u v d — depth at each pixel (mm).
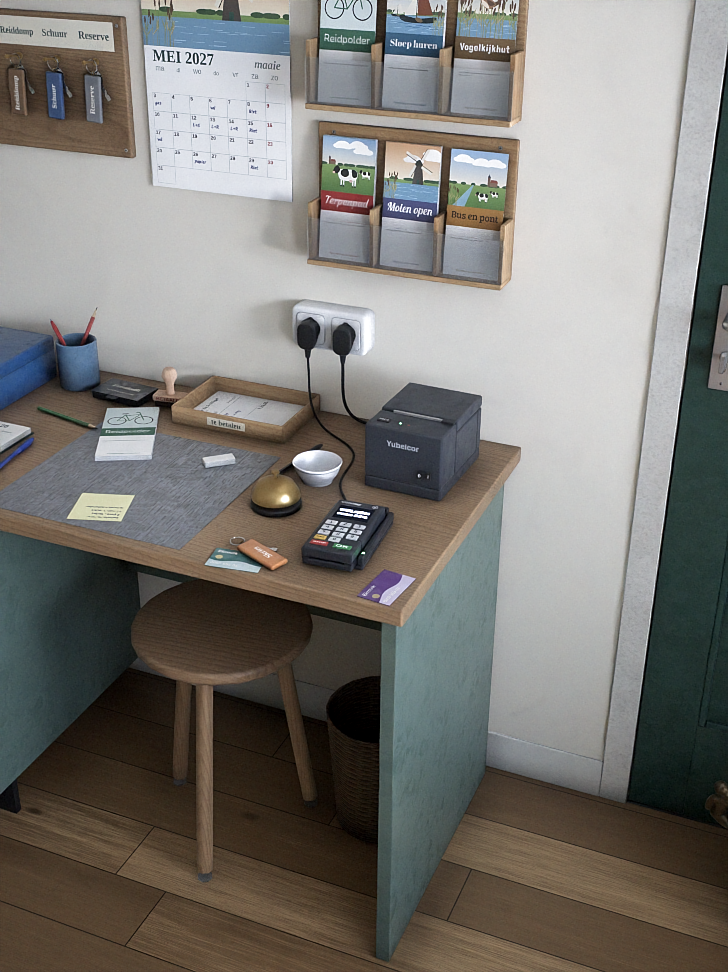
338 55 2087
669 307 2079
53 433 2335
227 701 2841
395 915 2169
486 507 2145
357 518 1975
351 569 1888
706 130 1938
